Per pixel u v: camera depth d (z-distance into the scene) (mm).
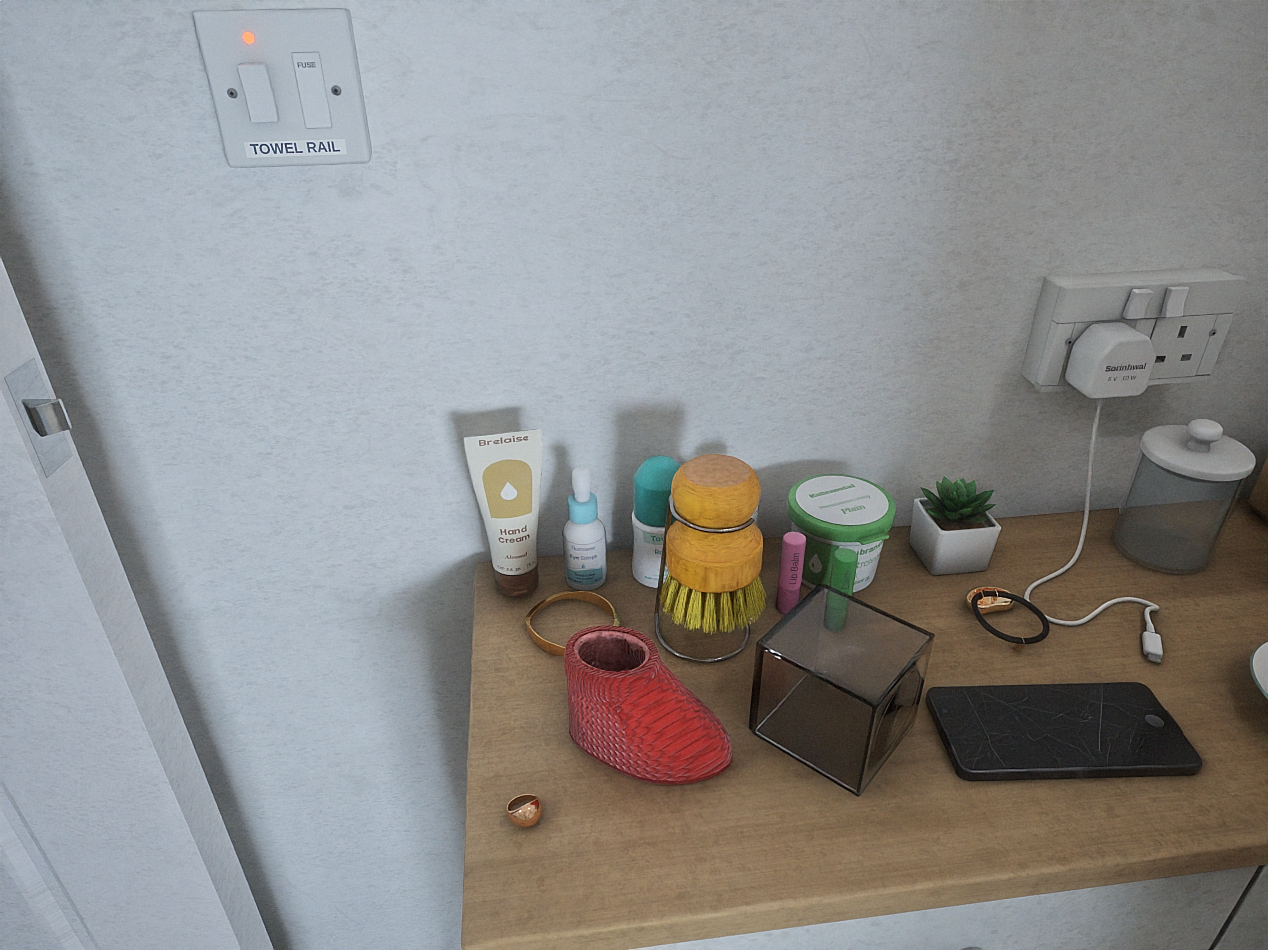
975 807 507
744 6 544
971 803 509
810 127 587
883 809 506
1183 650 618
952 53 575
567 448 692
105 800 603
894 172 611
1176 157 632
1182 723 560
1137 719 551
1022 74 587
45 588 504
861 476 744
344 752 834
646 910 455
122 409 628
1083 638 630
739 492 548
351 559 720
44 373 469
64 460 484
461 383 651
